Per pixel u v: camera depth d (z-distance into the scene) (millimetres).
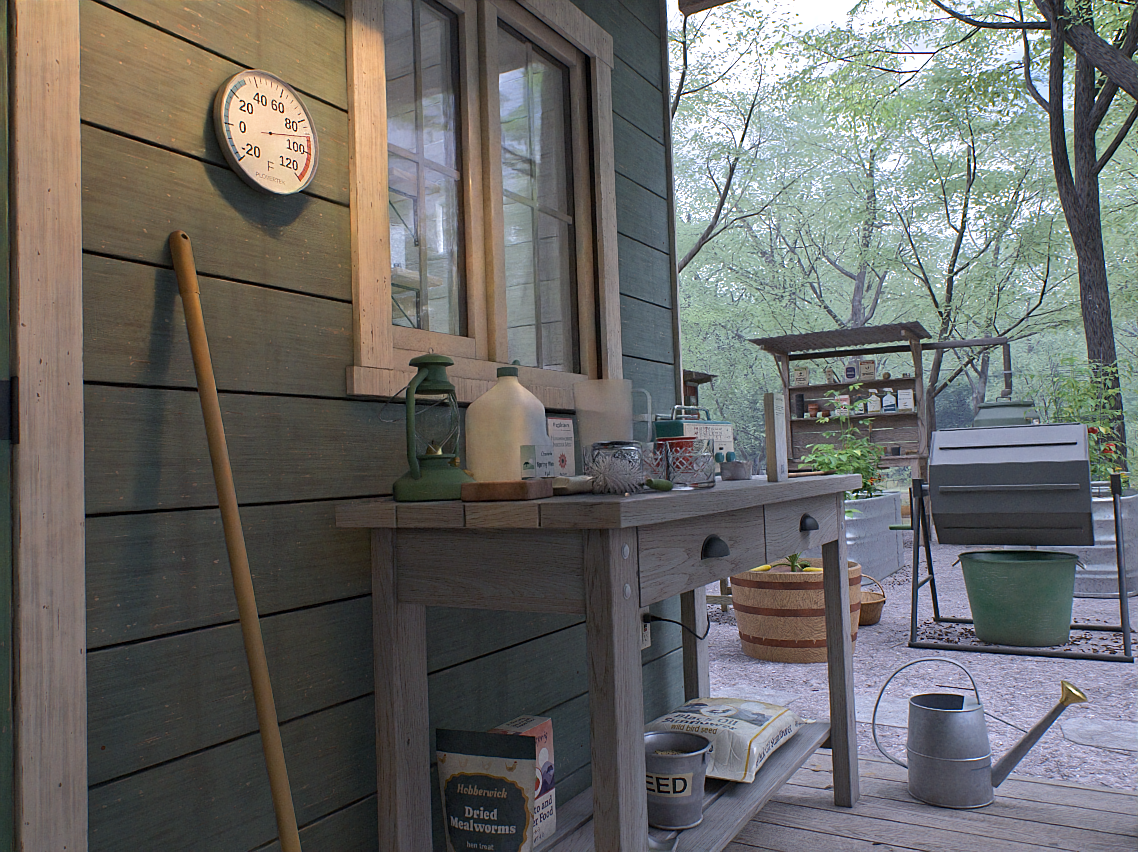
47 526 1083
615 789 1254
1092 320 8530
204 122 1348
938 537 4350
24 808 1043
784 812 2295
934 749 2306
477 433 1732
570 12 2311
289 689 1427
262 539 1397
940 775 2294
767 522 1856
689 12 2999
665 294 2768
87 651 1163
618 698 1261
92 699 1152
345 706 1528
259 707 1163
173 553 1263
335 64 1593
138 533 1219
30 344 1078
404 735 1479
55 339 1104
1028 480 4043
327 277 1548
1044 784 2422
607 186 2435
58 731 1081
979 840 2087
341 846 1502
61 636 1090
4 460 1047
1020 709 3138
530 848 1495
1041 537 4118
